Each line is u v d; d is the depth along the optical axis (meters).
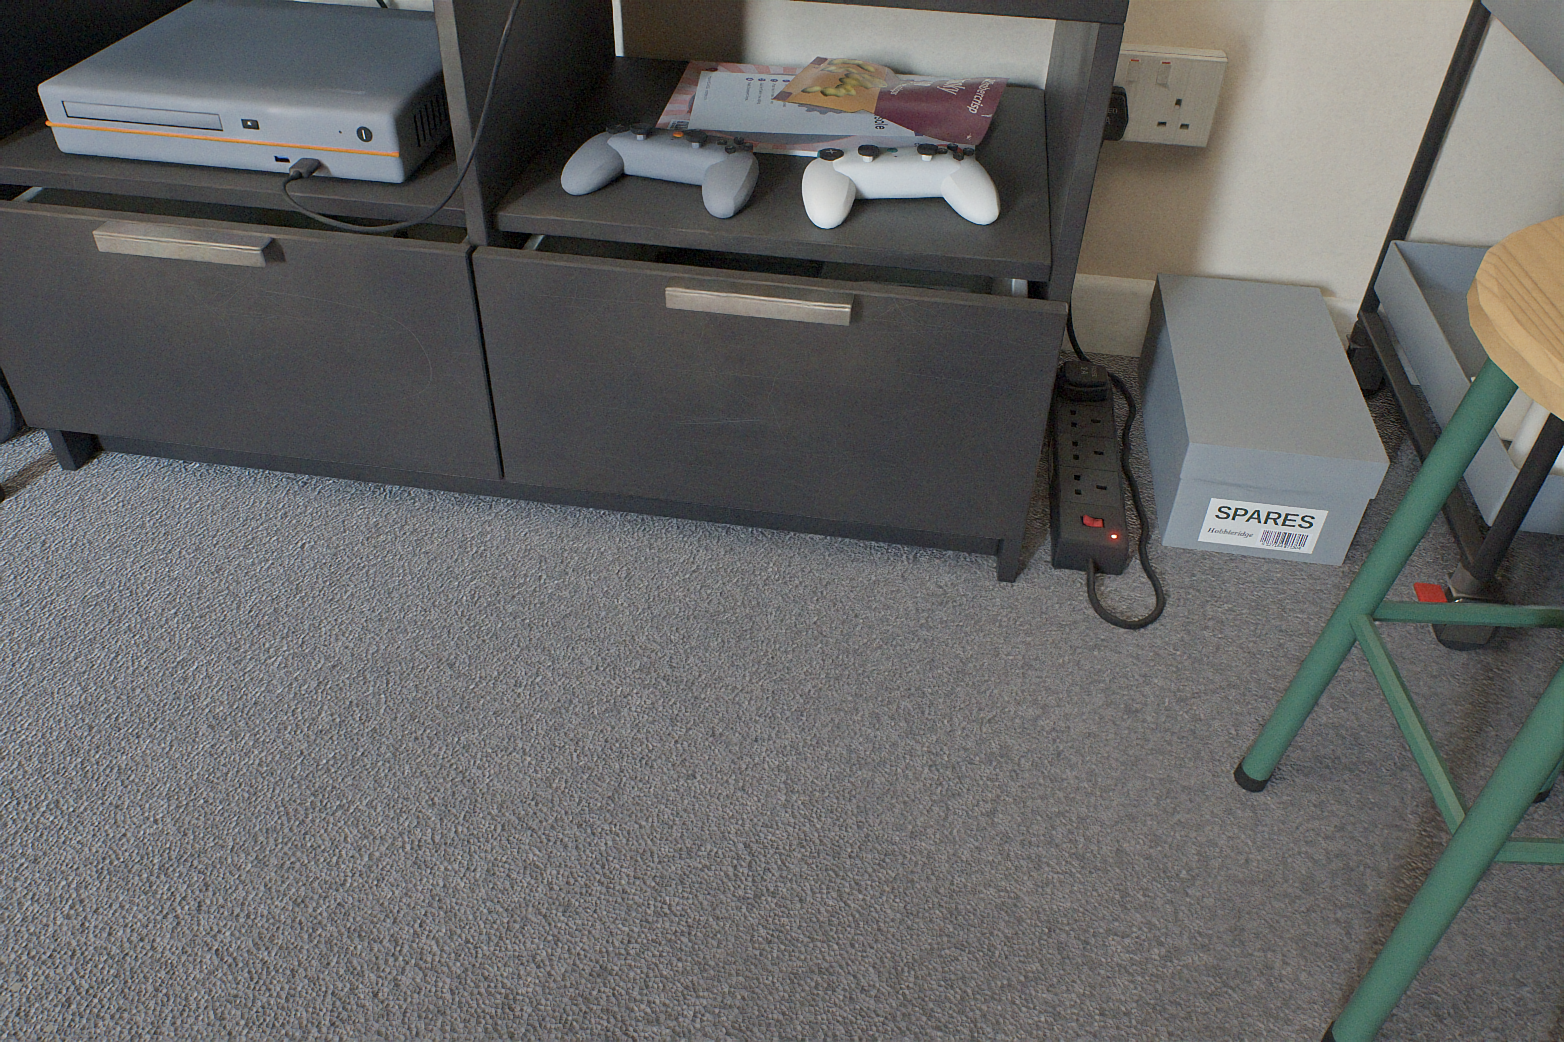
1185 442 1.064
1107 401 1.248
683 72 1.201
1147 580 1.087
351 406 1.041
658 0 1.233
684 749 0.921
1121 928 0.812
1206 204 1.280
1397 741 0.947
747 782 0.898
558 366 0.982
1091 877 0.842
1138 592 1.074
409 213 0.956
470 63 0.870
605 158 0.974
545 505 1.147
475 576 1.067
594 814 0.872
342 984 0.766
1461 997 0.779
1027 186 1.009
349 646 0.996
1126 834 0.871
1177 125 1.200
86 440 1.177
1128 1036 0.753
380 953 0.783
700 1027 0.750
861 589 1.067
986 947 0.798
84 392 1.077
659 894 0.822
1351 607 0.770
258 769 0.896
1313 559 1.110
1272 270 1.315
